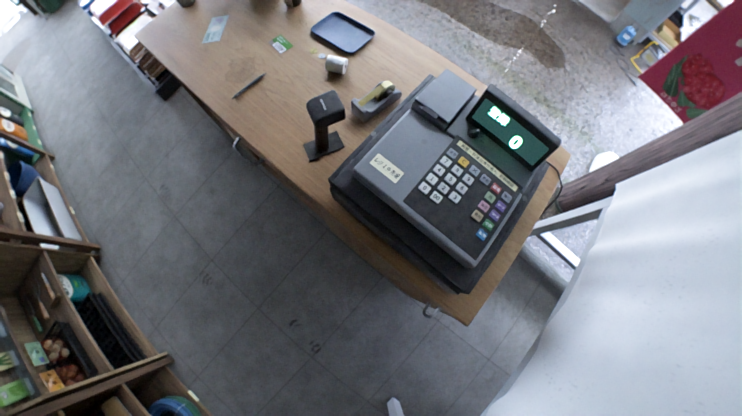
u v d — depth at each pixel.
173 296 1.439
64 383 0.851
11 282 0.930
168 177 1.632
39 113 1.795
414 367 1.372
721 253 0.322
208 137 1.708
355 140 0.778
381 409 1.307
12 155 1.570
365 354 1.390
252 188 1.620
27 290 0.988
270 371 1.351
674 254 0.431
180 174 1.639
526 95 1.838
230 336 1.395
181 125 1.733
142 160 1.663
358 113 0.769
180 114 1.757
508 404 0.595
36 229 1.249
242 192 1.613
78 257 1.314
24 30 2.181
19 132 1.525
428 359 1.384
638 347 0.380
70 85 1.869
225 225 1.559
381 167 0.589
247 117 0.795
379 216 0.613
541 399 0.532
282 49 0.866
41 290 0.995
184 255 1.506
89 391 0.739
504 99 0.545
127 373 0.981
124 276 1.455
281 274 1.495
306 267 1.508
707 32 0.657
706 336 0.272
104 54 1.954
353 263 1.519
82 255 1.337
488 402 1.310
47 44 2.060
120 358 1.133
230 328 1.407
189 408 1.139
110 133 1.722
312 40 0.878
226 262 1.504
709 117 0.636
